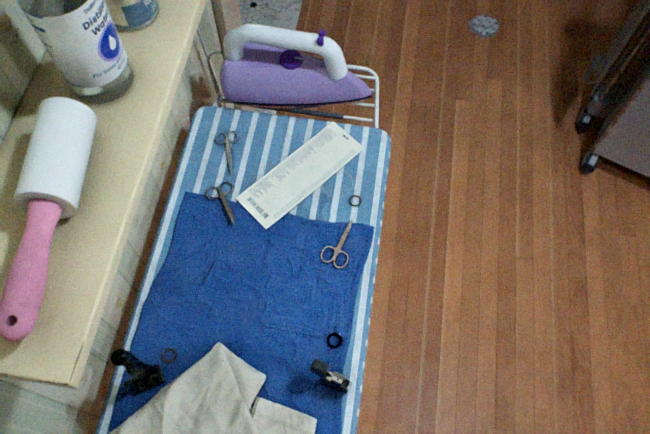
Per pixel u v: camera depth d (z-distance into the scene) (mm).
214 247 920
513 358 1724
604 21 2324
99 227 526
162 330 860
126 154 560
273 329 864
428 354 1725
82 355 480
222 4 1170
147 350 847
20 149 561
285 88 1023
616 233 1910
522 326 1767
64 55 517
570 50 2254
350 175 983
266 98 1042
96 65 535
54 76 600
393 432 1628
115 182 546
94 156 559
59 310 491
